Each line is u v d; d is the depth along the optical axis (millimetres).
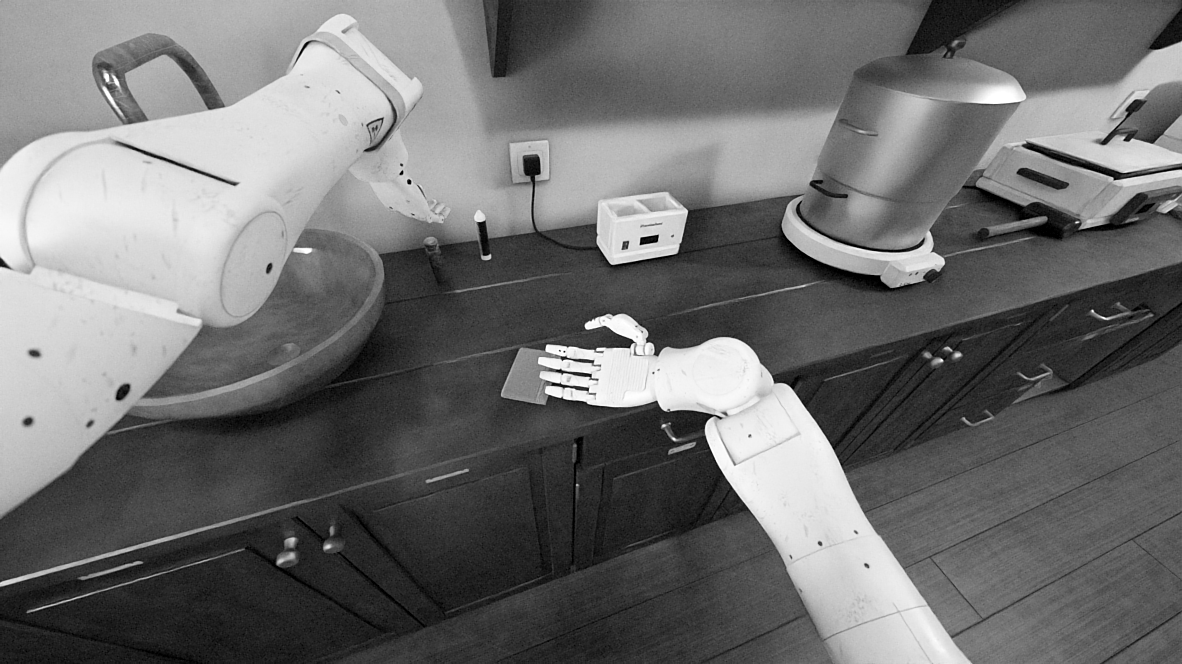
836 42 915
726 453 389
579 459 739
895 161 722
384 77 409
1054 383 1690
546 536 896
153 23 571
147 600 561
